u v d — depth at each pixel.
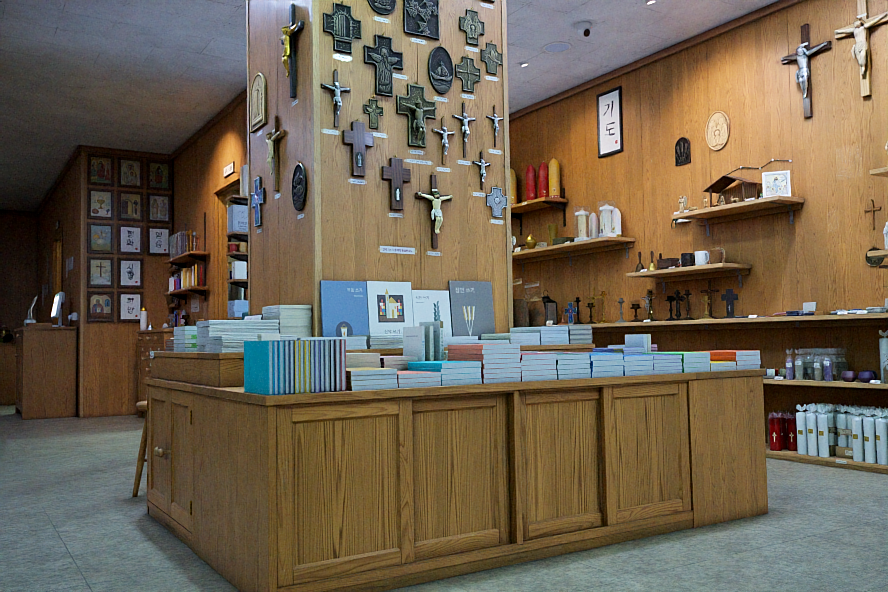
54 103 6.651
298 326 3.025
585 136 6.365
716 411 3.058
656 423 2.910
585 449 2.754
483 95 3.496
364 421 2.289
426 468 2.416
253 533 2.209
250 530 2.231
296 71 3.229
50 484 4.161
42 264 11.371
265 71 3.551
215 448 2.535
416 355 2.698
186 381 2.917
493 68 3.525
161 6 4.778
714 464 3.036
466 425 2.501
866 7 4.405
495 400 2.554
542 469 2.651
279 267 3.374
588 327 3.402
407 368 2.620
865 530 2.893
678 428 2.964
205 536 2.619
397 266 3.223
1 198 10.855
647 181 5.792
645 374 2.882
